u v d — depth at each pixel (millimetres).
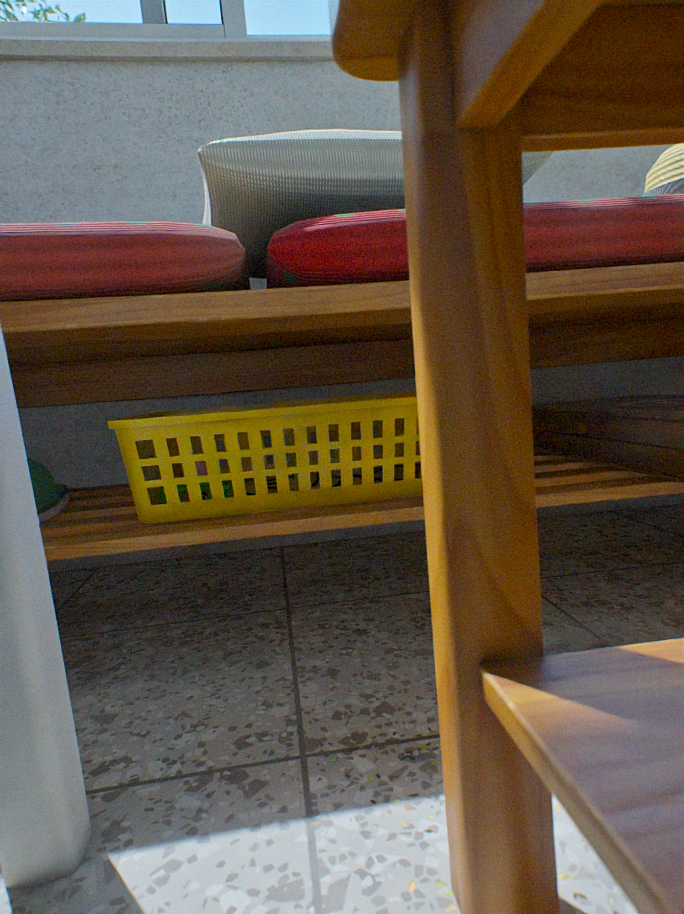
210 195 623
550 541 939
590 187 1045
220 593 815
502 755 275
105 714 526
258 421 615
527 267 588
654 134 272
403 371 967
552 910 285
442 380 255
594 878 323
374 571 856
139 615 758
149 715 518
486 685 257
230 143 576
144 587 869
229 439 615
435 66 243
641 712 222
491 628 269
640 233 590
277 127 970
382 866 339
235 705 521
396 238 560
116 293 544
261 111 965
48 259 524
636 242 592
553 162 1032
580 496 623
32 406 902
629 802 178
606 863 171
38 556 349
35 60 918
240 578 873
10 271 522
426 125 244
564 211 581
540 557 863
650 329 1014
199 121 955
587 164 1040
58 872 351
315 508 680
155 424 597
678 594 693
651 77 266
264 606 752
